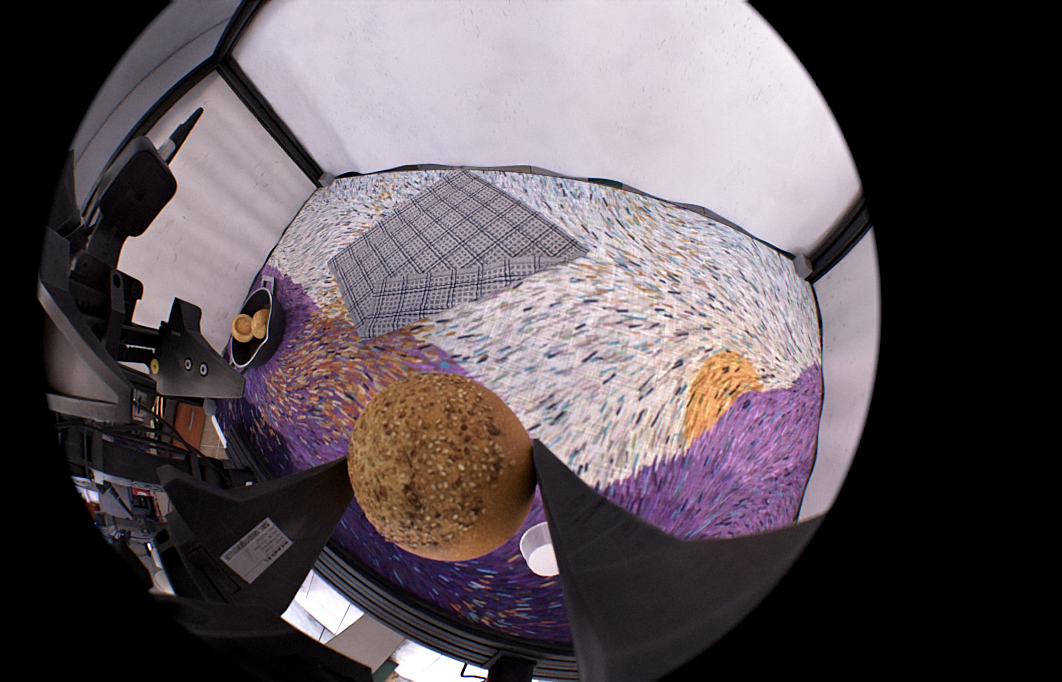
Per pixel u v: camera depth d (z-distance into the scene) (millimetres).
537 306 326
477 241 396
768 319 185
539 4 136
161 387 67
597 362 273
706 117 154
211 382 79
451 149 464
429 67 286
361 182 608
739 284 228
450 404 71
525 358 303
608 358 271
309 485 63
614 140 299
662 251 297
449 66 277
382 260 442
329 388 368
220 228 457
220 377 81
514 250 369
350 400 349
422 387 78
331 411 350
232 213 474
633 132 265
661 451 201
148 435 493
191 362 78
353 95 376
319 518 59
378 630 256
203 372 79
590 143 323
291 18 162
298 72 303
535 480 61
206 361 81
